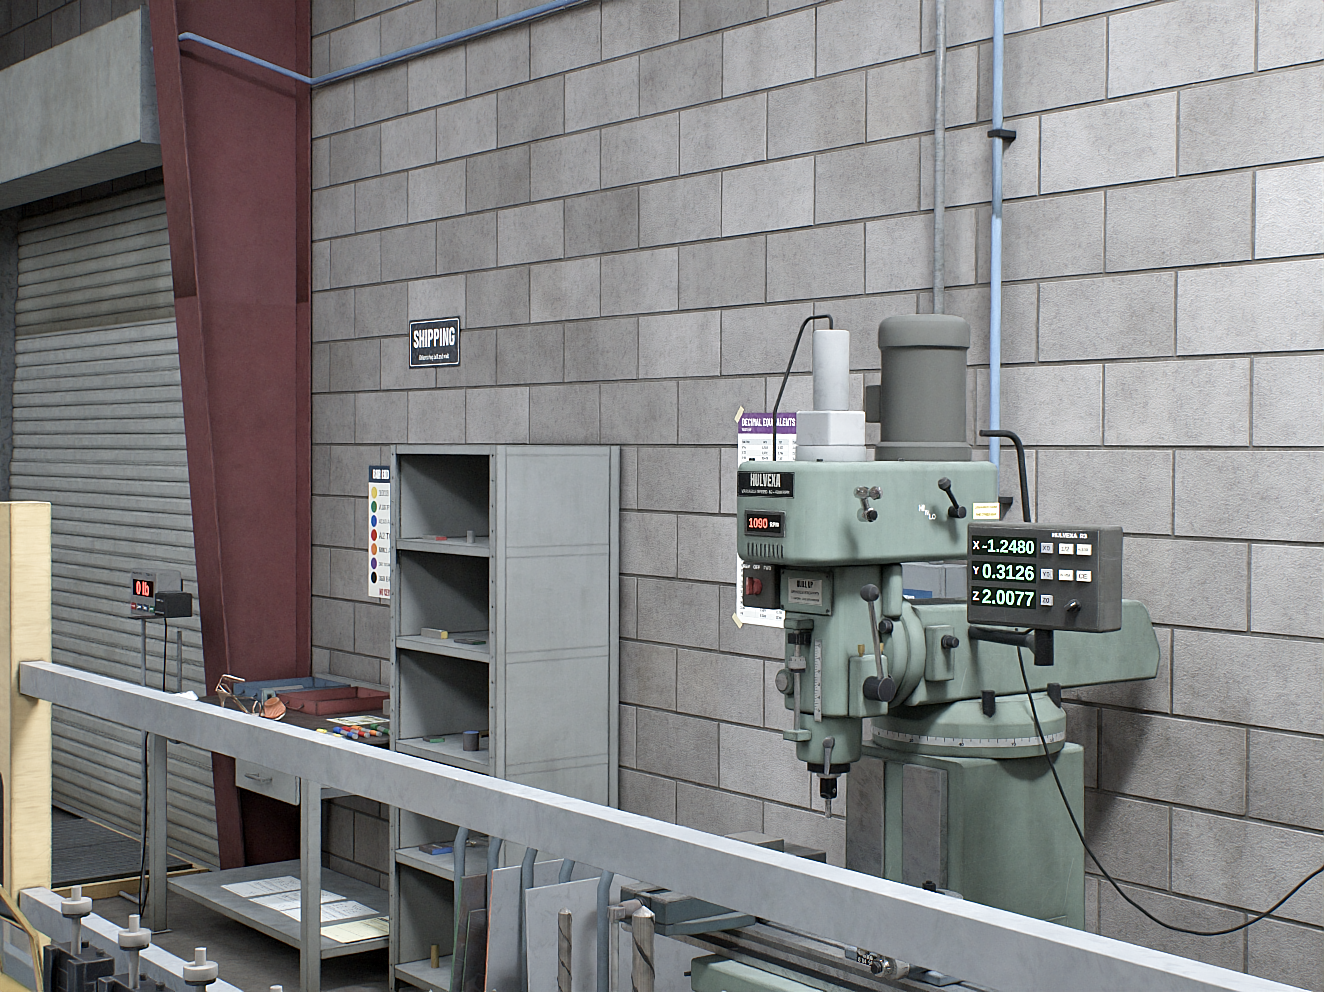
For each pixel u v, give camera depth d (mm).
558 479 5850
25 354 10128
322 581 7597
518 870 5304
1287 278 4088
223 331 7521
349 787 1795
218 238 7501
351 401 7392
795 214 5335
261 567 7641
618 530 5991
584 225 6145
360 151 7315
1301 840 4076
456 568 6368
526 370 6421
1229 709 4215
